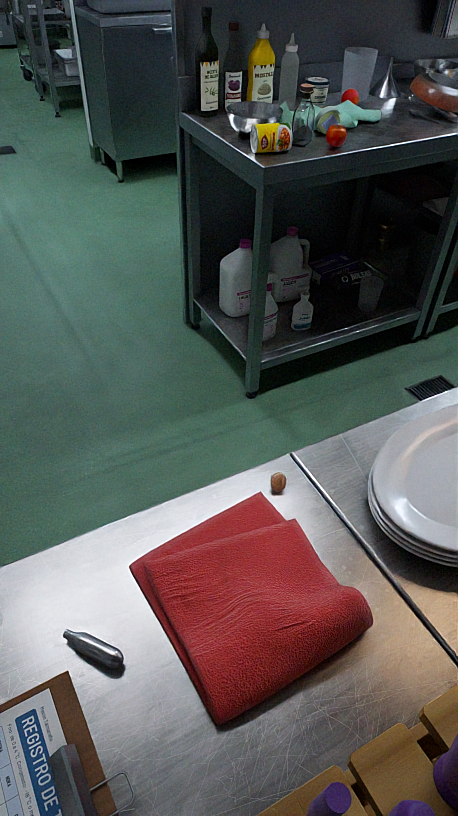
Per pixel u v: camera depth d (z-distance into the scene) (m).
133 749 0.467
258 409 2.081
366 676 0.515
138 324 2.463
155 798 0.442
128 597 0.566
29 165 3.799
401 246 2.722
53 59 5.060
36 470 1.841
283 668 0.495
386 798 0.339
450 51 2.223
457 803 0.331
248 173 1.578
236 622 0.521
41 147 4.060
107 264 2.842
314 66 1.965
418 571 0.596
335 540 0.622
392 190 2.367
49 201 3.382
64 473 1.834
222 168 2.074
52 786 0.443
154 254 2.931
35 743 0.465
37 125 4.421
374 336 2.440
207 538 0.605
